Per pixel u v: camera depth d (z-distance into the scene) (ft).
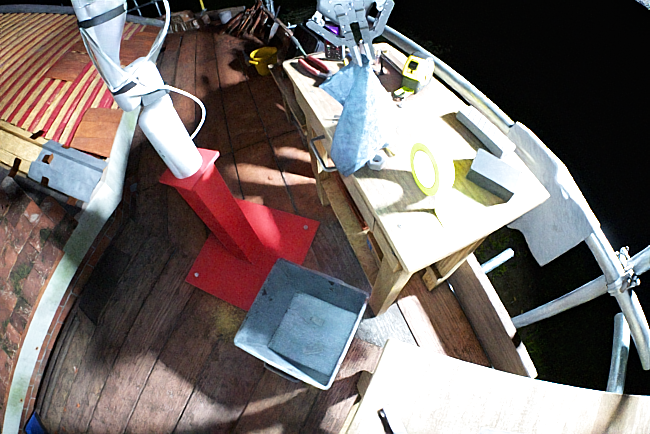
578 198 1.432
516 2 44.883
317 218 4.139
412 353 0.786
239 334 2.380
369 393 0.731
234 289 3.577
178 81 7.010
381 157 1.589
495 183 1.401
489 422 0.624
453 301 3.338
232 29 8.716
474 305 2.959
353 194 1.943
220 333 3.293
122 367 2.964
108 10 0.779
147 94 1.418
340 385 2.904
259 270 3.709
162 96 1.525
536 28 33.048
